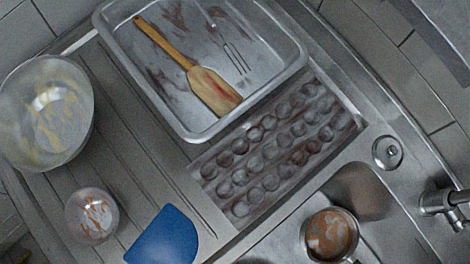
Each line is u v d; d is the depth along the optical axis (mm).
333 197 846
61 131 598
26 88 576
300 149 592
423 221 586
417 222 586
